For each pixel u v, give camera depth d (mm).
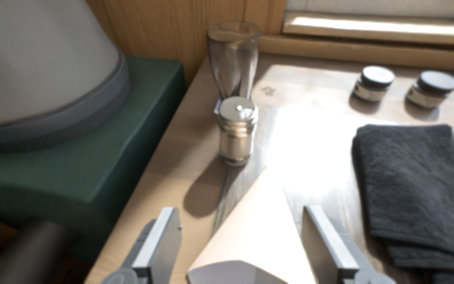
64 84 370
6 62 312
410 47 493
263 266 194
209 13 558
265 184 285
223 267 236
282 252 205
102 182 359
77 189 347
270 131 373
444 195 259
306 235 102
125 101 495
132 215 278
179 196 296
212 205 287
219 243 235
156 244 83
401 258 229
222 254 217
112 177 380
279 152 343
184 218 276
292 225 234
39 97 354
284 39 526
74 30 387
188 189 303
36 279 453
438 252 222
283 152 343
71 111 383
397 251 234
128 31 643
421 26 489
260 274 227
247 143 294
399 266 234
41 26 330
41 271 462
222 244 230
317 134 368
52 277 489
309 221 97
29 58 330
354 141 358
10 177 363
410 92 424
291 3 551
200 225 270
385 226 247
